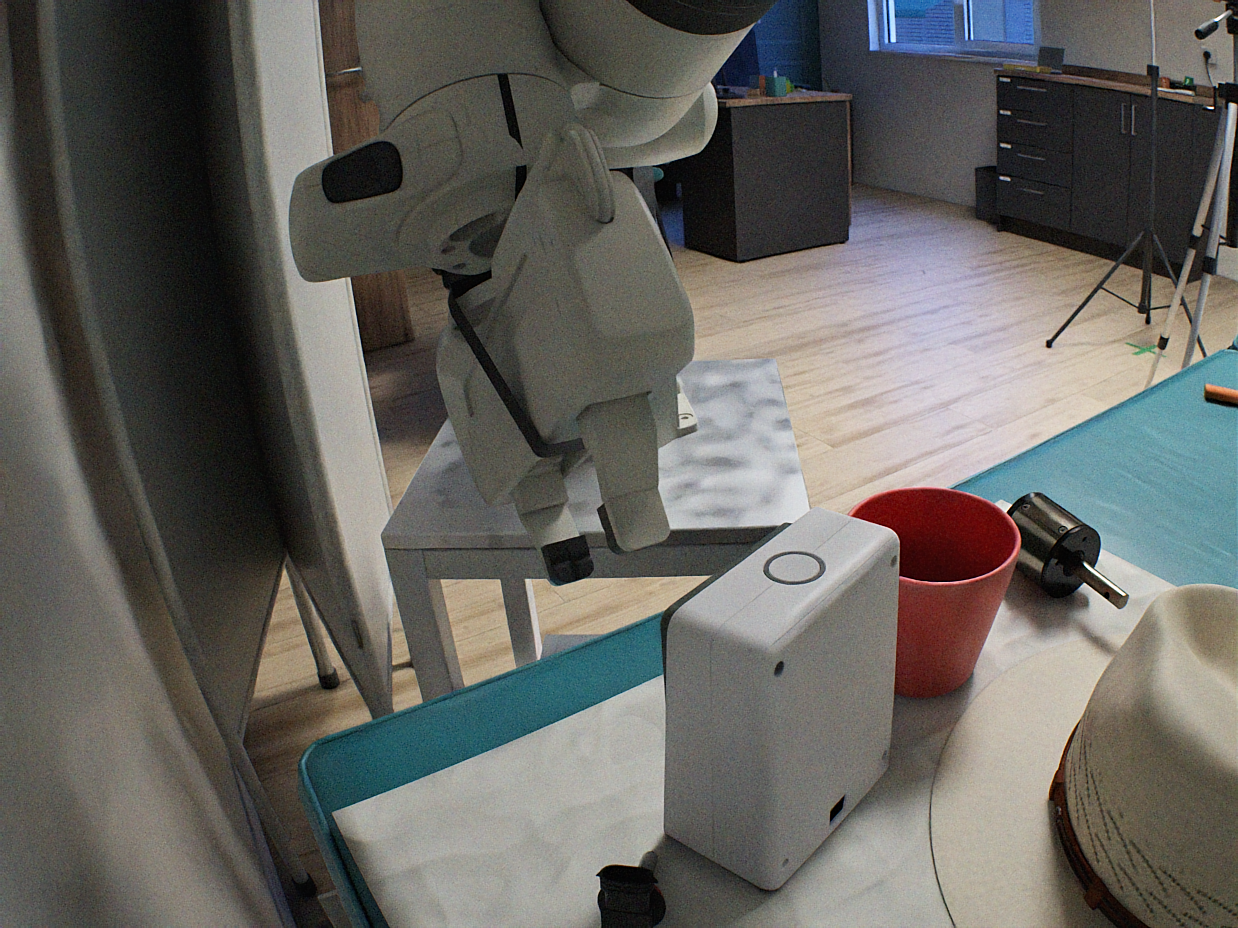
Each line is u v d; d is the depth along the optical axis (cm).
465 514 81.8
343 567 92.6
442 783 46.7
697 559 78.7
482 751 49.6
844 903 37.5
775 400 100.9
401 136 32.3
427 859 41.5
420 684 87.0
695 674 35.6
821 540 39.6
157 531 83.6
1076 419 232.6
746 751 35.2
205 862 65.1
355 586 94.5
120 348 80.0
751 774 35.6
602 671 55.9
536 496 39.0
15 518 43.3
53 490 57.1
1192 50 339.9
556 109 34.5
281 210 81.6
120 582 77.9
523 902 39.0
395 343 325.3
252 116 71.9
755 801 36.1
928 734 47.4
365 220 32.6
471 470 42.6
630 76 37.9
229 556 108.8
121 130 80.7
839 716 38.9
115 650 63.6
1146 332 296.1
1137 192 358.8
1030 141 405.3
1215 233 158.9
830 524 40.8
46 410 61.4
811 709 36.6
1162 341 203.8
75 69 67.4
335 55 274.7
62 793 34.5
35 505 49.7
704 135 80.7
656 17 34.0
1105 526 65.7
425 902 38.9
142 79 86.4
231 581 107.9
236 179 85.5
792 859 39.0
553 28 37.8
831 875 39.2
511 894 39.4
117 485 96.9
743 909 37.9
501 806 45.0
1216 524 63.9
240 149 78.5
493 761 48.2
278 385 91.4
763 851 37.3
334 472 96.4
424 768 48.4
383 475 141.9
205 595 96.9
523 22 35.5
